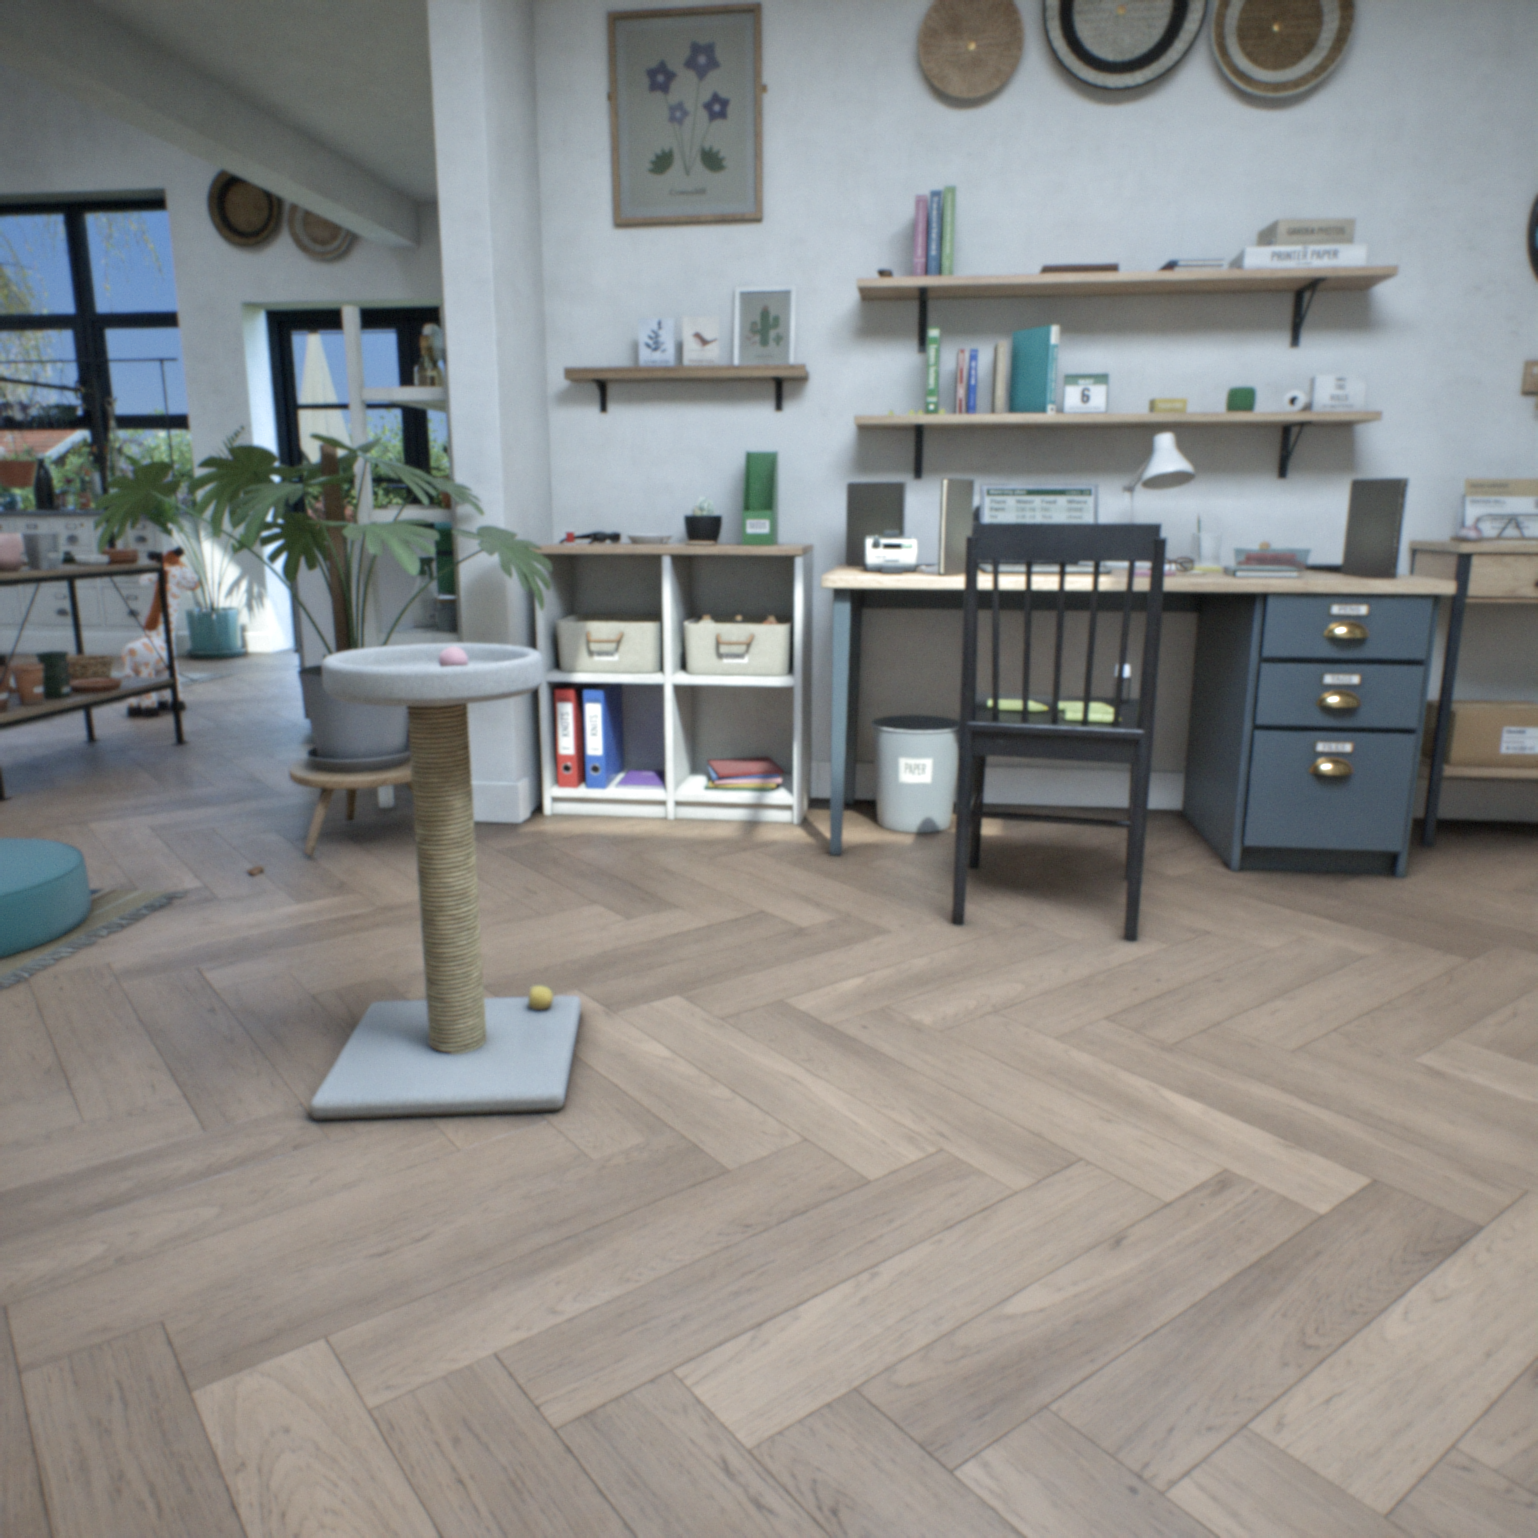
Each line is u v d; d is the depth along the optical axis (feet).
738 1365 4.205
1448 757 10.597
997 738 8.400
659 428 11.822
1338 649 9.357
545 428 11.896
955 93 10.675
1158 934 8.454
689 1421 3.947
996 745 8.413
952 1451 3.823
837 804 10.239
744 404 11.662
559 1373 4.165
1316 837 9.702
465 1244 4.893
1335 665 9.386
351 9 13.673
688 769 12.176
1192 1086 6.235
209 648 23.510
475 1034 6.377
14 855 8.560
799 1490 3.671
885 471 11.624
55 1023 6.977
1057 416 10.619
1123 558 7.750
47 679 13.267
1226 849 10.080
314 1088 6.202
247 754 14.544
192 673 21.456
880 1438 3.876
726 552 10.875
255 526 9.403
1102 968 7.829
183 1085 6.232
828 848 10.573
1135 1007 7.220
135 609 23.981
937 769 10.906
